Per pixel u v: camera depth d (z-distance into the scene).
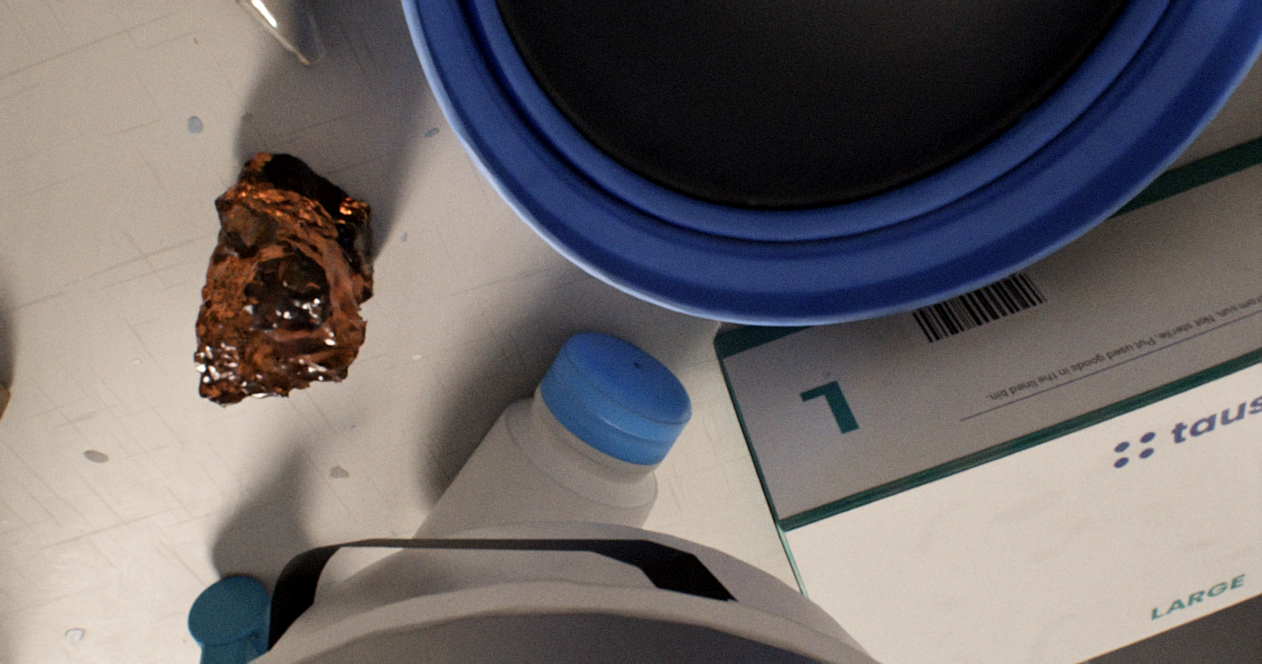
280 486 0.276
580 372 0.233
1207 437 0.224
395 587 0.093
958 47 0.219
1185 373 0.212
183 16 0.189
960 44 0.219
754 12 0.204
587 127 0.217
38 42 0.186
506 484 0.238
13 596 0.286
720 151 0.227
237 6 0.190
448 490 0.257
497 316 0.251
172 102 0.200
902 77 0.222
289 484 0.276
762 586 0.101
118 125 0.200
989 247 0.233
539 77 0.208
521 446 0.239
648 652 0.052
